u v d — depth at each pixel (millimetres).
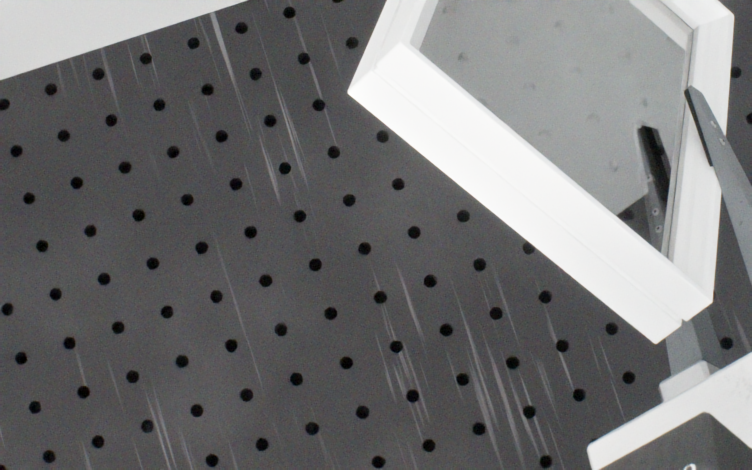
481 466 806
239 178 844
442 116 464
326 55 860
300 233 837
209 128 851
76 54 859
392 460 807
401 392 816
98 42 852
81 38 837
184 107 854
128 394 816
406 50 456
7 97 855
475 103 461
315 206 840
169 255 834
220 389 817
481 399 815
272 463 807
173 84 857
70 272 832
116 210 840
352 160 846
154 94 855
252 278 831
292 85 856
